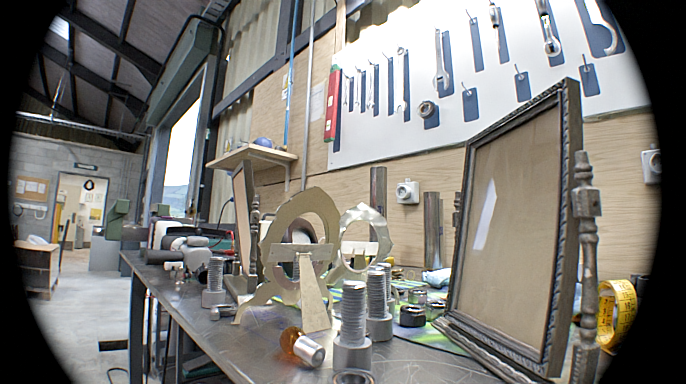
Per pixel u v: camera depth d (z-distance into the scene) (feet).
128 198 22.626
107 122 31.026
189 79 12.391
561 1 2.280
